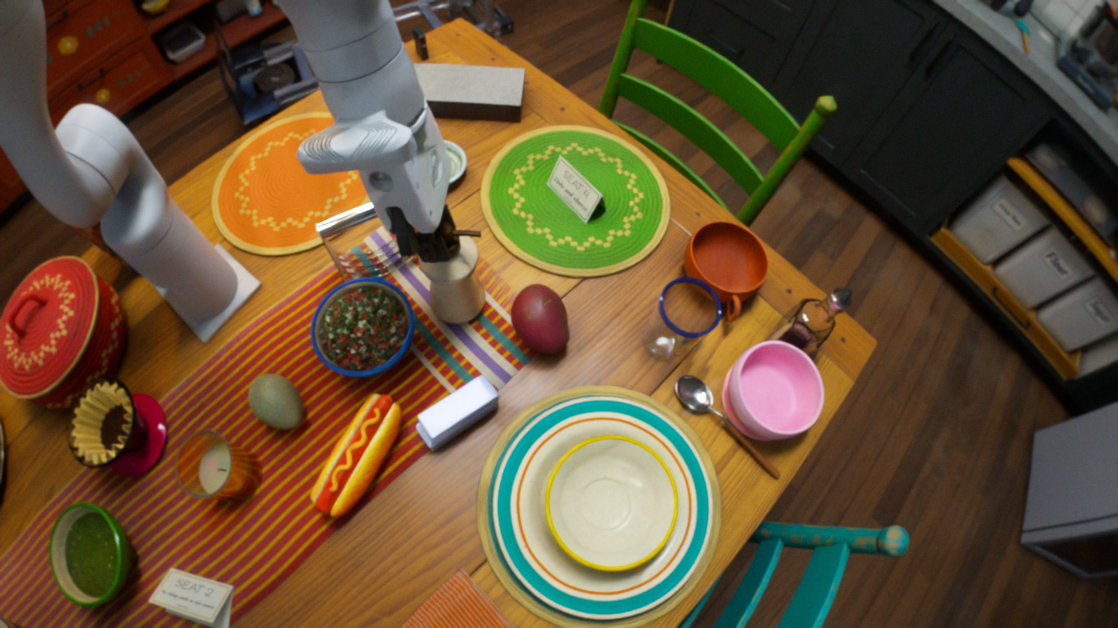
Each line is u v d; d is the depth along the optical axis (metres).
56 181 0.311
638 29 0.862
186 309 0.564
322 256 0.673
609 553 0.498
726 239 0.715
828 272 1.654
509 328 0.647
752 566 0.603
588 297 0.680
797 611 0.465
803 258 1.670
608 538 0.519
